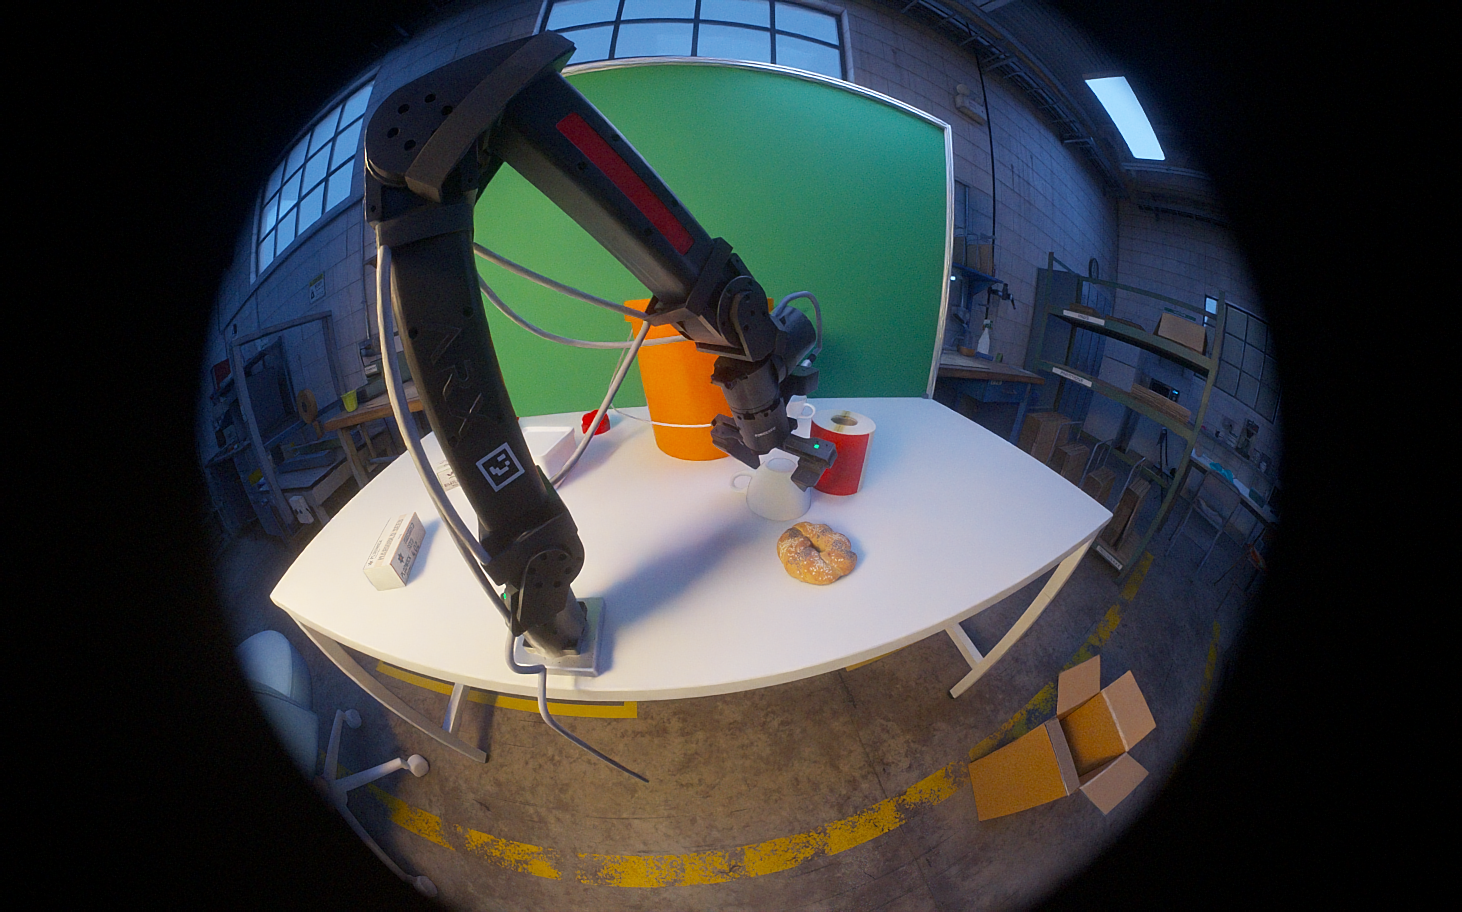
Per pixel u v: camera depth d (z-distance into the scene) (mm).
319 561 207
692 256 197
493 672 195
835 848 377
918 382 950
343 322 964
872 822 430
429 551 307
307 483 627
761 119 532
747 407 310
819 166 611
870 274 768
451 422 124
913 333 869
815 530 363
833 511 439
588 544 367
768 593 313
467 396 127
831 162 608
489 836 258
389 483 435
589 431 269
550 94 84
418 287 90
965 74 972
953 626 806
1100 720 255
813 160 602
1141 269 1670
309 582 166
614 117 471
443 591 258
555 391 759
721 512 437
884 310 822
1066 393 2032
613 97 439
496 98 60
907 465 559
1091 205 1609
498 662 205
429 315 99
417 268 86
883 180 642
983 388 1444
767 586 322
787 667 237
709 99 487
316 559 206
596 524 402
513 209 524
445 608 239
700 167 578
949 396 2279
